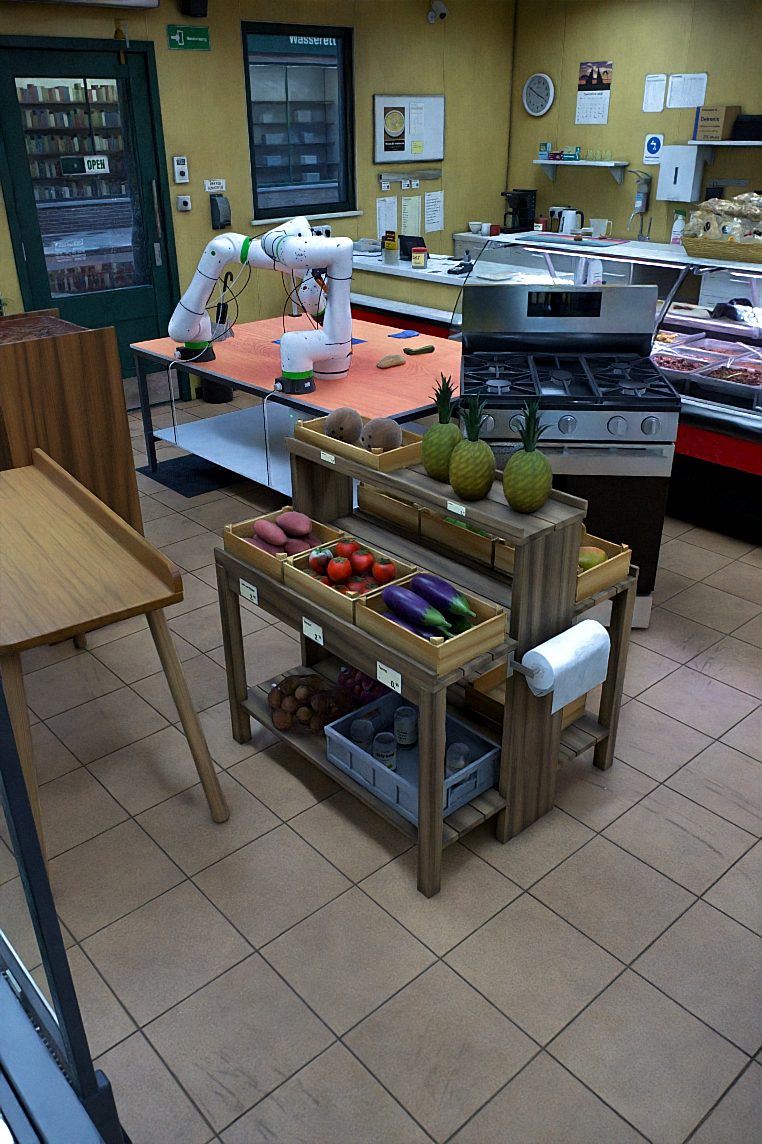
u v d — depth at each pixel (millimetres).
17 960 1642
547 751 2488
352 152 6669
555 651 2165
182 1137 1794
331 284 3732
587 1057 1937
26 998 1574
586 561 2454
